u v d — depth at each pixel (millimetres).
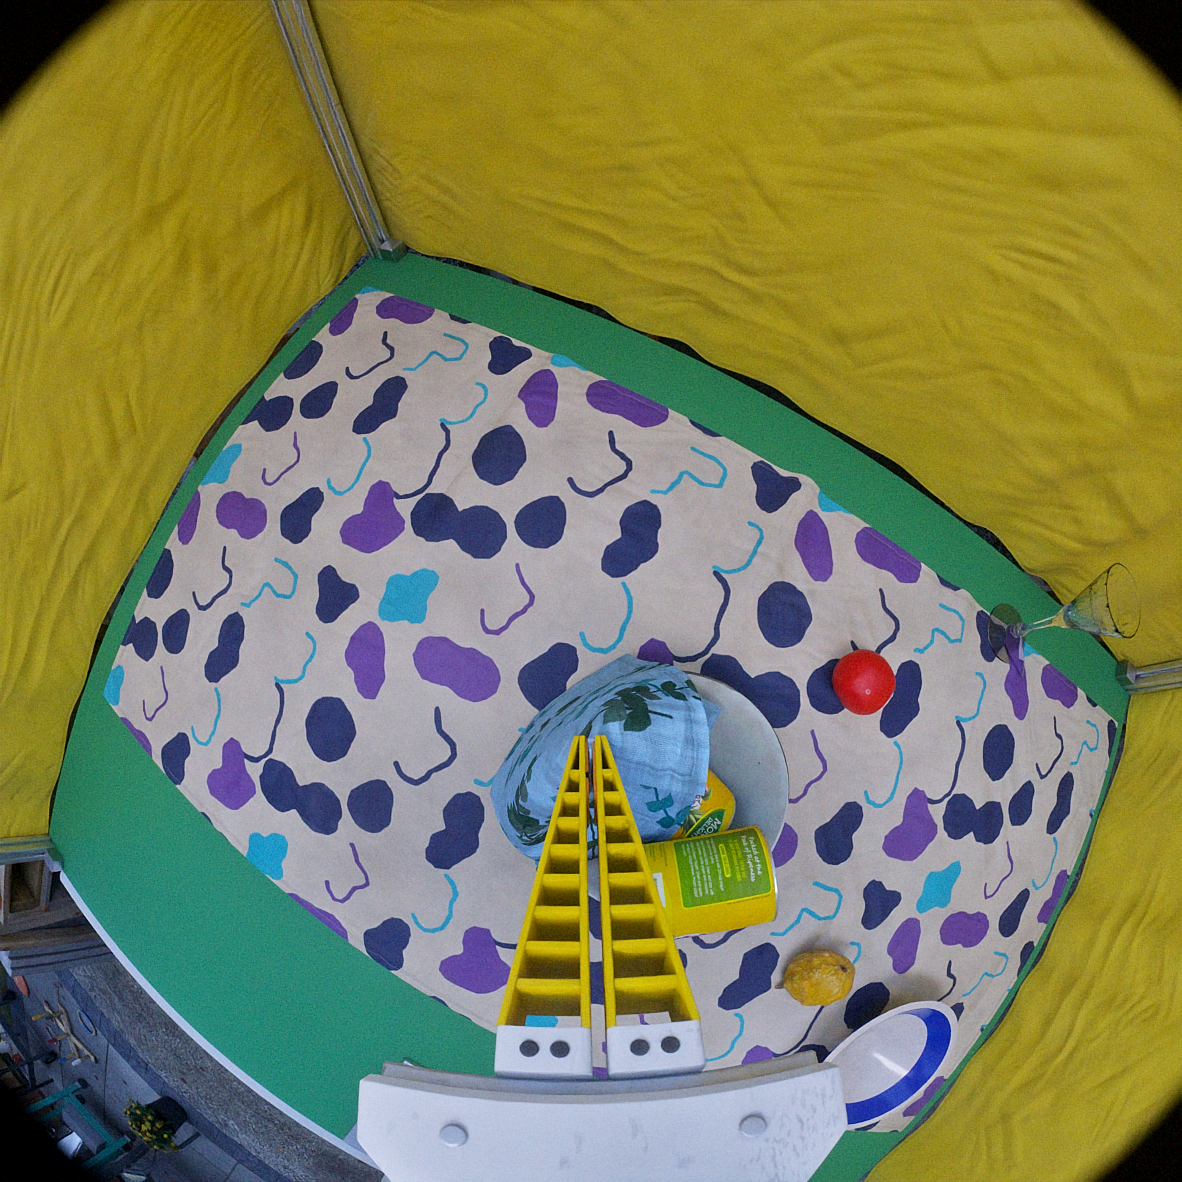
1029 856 423
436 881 428
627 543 504
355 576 494
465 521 505
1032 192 172
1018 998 367
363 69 293
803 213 317
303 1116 334
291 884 419
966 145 178
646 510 512
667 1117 65
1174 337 159
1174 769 327
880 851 435
